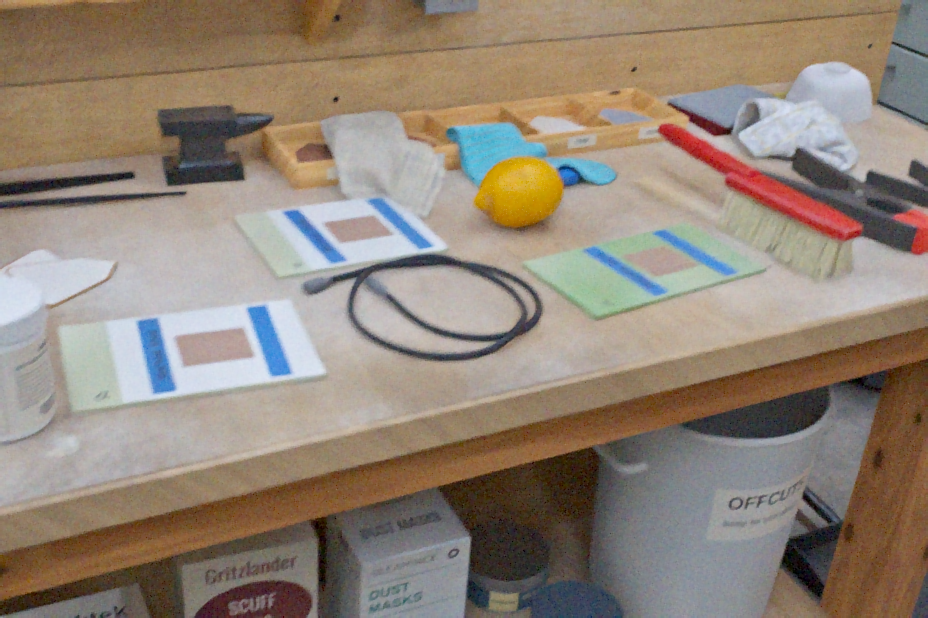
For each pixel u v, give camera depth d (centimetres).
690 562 151.8
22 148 128.0
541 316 107.1
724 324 108.1
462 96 150.7
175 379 93.1
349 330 102.6
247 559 136.4
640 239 121.8
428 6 136.6
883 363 126.8
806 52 174.6
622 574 159.1
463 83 149.8
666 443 144.5
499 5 146.9
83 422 88.1
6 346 81.5
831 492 225.8
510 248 119.0
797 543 207.3
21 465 83.1
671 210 130.1
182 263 111.3
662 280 114.0
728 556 151.1
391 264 111.6
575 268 114.9
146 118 132.8
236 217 119.8
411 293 109.2
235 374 94.3
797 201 119.2
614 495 155.8
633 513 153.1
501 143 135.9
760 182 122.7
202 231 117.6
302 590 142.0
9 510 79.1
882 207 129.6
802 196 120.4
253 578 138.2
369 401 93.1
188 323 100.7
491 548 165.6
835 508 221.5
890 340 125.4
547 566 163.5
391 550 144.7
